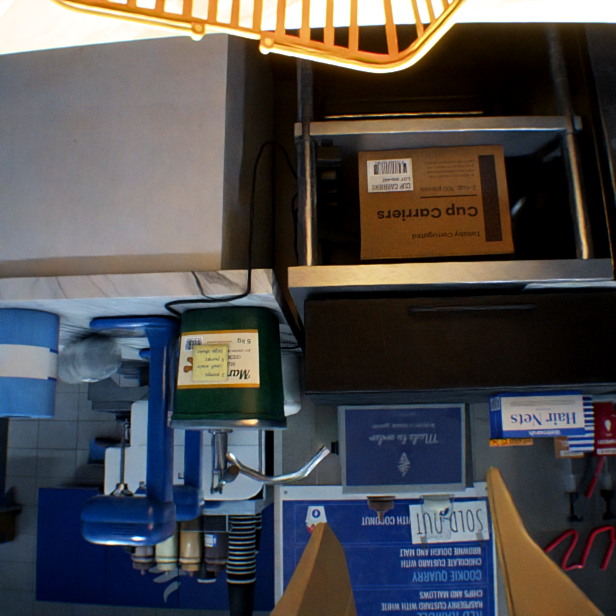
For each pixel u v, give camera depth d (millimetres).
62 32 379
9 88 1224
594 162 1216
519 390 1130
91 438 4308
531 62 1595
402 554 1668
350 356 1126
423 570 1655
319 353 1131
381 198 1253
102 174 1163
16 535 4186
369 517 1697
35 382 1140
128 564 3773
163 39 1222
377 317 1139
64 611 4049
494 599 1624
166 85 1197
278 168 1954
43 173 1173
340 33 1785
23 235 1146
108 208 1146
